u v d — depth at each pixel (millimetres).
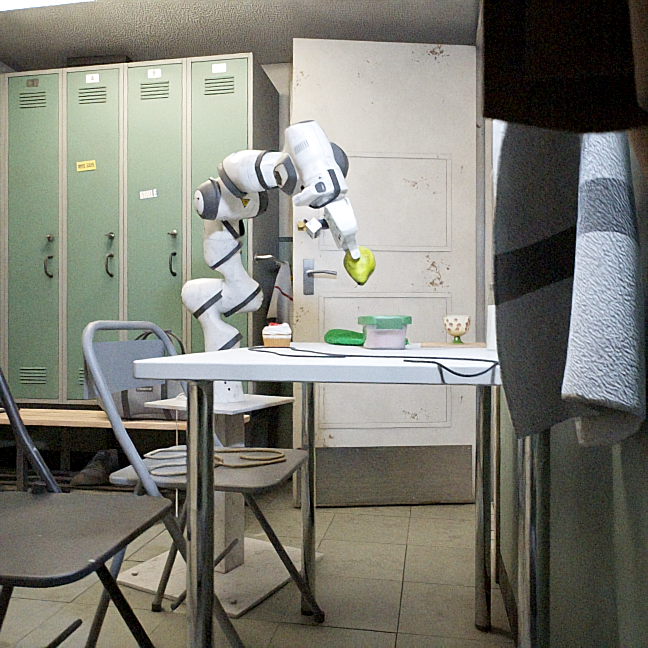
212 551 843
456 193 2554
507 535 1598
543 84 316
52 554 829
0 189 2737
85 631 1496
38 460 1153
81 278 2666
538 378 645
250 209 1685
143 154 2611
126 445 1217
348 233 1192
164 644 1436
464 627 1518
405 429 2538
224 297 1827
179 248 2583
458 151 2555
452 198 2553
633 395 491
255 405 1757
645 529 571
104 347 1338
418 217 2540
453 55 2552
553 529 999
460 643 1441
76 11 2477
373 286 2524
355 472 2519
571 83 325
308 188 1209
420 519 2365
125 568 1885
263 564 1887
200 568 830
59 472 2635
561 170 633
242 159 1507
